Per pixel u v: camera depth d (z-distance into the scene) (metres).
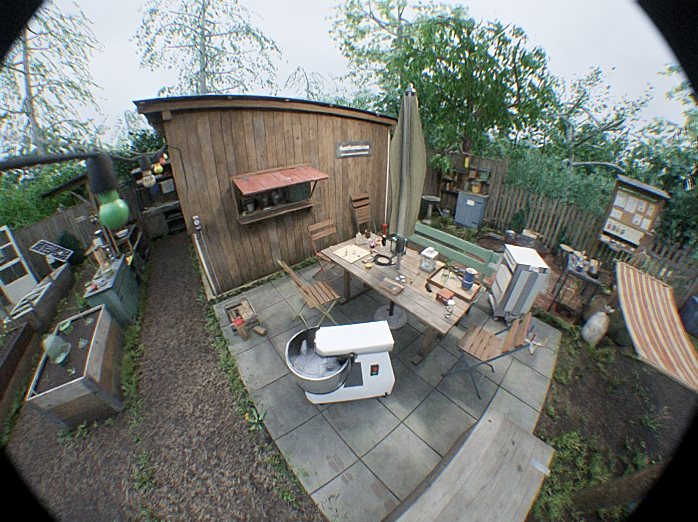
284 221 3.209
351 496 1.022
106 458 0.876
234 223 2.738
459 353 2.056
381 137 3.691
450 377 1.827
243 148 2.418
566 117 4.647
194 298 2.910
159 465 1.009
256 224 2.947
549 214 3.863
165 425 1.324
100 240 2.687
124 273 2.464
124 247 3.081
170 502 0.789
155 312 2.590
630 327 0.883
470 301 1.712
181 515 0.733
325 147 3.118
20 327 1.314
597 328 1.641
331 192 3.527
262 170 2.694
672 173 2.793
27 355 1.233
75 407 0.966
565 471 0.773
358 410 1.635
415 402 1.655
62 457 0.679
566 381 1.460
